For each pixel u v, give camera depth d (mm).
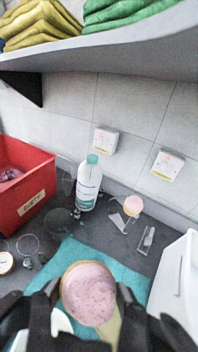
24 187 380
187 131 305
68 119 548
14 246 380
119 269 349
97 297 91
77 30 202
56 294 101
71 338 54
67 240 417
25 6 175
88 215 504
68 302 95
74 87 447
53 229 446
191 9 86
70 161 653
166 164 353
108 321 246
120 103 385
